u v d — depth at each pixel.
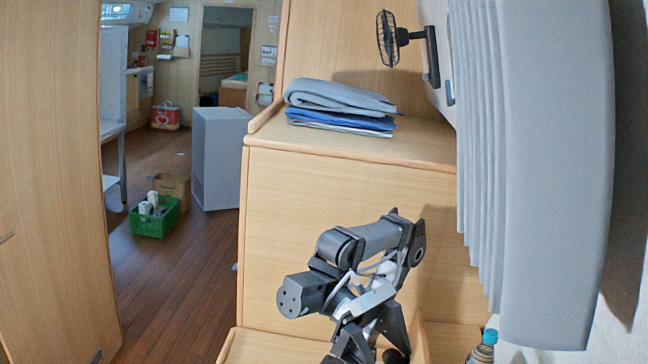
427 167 0.942
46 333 1.302
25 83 1.116
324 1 1.392
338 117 1.124
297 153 0.969
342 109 1.091
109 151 4.892
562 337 0.233
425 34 1.147
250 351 1.044
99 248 1.720
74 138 1.453
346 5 1.389
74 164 1.474
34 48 1.126
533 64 0.212
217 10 7.850
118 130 3.260
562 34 0.200
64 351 1.419
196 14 5.836
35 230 1.251
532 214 0.231
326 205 1.000
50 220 1.342
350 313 0.665
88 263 1.630
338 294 0.710
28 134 1.172
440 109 1.232
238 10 8.416
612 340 0.259
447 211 0.974
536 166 0.225
